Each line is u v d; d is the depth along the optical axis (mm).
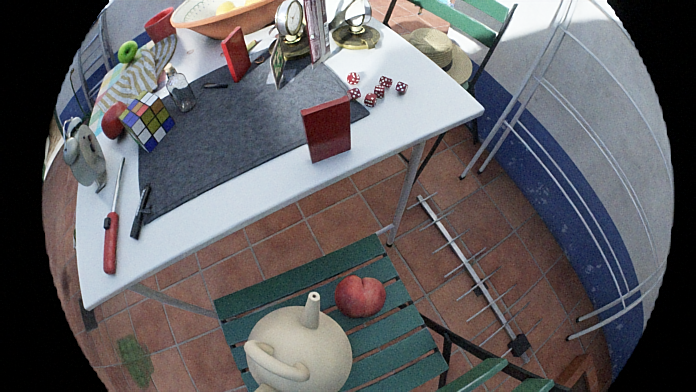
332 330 386
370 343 515
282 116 424
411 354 503
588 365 680
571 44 613
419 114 432
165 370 790
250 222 357
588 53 565
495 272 1024
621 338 671
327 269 588
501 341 890
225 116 428
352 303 480
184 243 328
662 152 378
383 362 496
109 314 861
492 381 813
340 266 592
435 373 481
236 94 453
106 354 739
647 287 522
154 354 818
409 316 541
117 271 300
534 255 1051
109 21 1074
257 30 575
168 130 415
